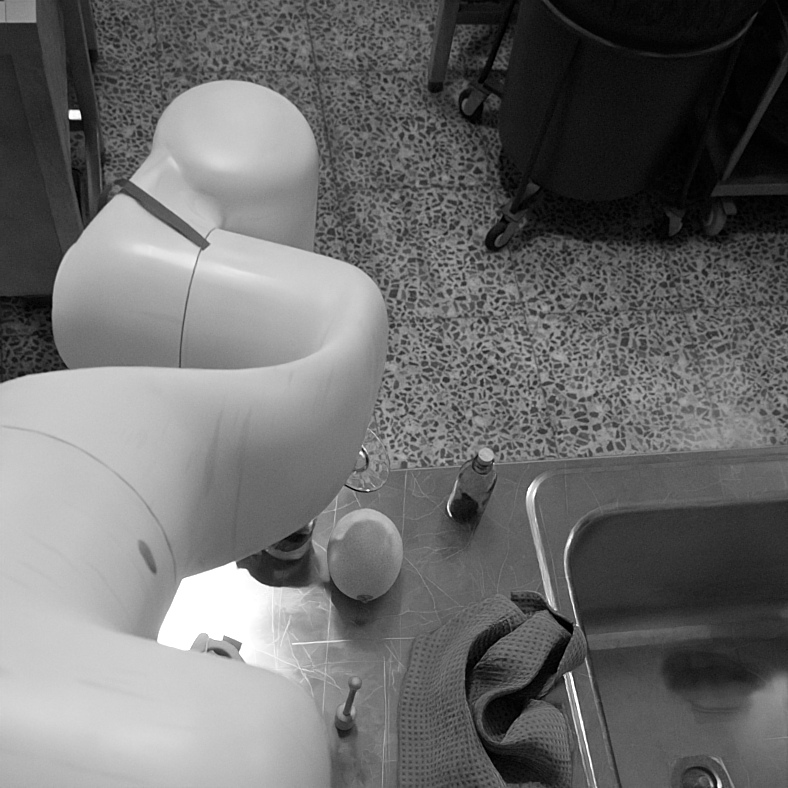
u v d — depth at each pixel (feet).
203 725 0.632
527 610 3.075
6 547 0.726
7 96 4.226
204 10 7.882
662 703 4.153
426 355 6.922
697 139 7.275
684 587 3.999
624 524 3.397
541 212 7.501
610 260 7.404
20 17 3.829
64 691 0.630
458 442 6.695
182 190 1.276
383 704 2.958
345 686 2.965
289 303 1.202
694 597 4.115
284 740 0.661
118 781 0.605
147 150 7.312
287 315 1.202
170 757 0.615
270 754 0.645
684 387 7.058
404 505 3.205
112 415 0.886
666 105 6.300
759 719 4.173
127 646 0.687
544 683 2.961
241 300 1.200
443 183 7.501
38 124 4.253
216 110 1.301
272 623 3.012
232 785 0.620
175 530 0.914
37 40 3.899
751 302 7.403
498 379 6.914
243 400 0.984
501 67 8.005
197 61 7.680
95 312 1.212
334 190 7.364
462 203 7.450
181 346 1.229
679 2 5.513
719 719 4.155
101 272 1.198
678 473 3.376
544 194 7.569
